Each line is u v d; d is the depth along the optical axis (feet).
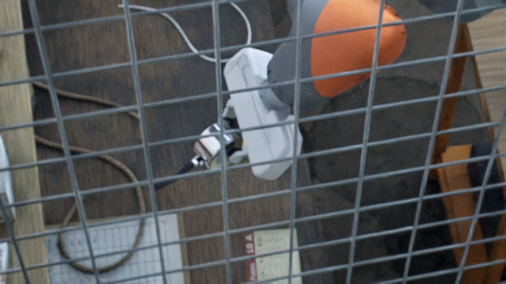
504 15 8.601
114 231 6.986
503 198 9.471
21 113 6.112
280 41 2.713
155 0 7.894
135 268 6.869
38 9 7.826
